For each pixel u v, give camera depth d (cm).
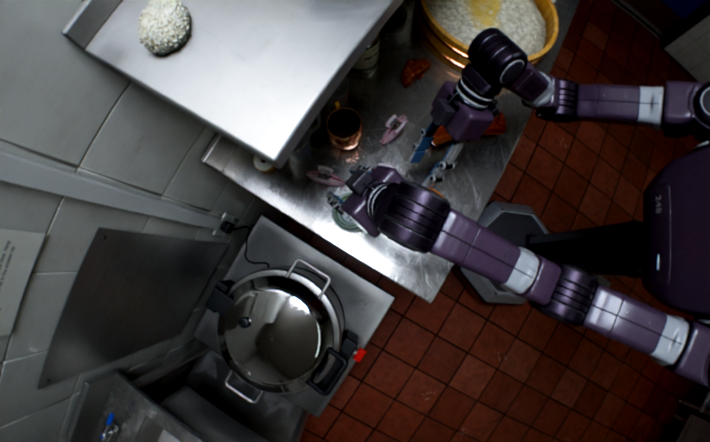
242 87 29.3
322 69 29.5
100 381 68.0
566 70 176.7
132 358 85.4
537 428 156.1
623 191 169.2
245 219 119.8
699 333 34.7
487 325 162.0
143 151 53.1
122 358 79.5
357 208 45.6
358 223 46.8
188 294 103.4
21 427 44.6
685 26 153.2
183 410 85.2
